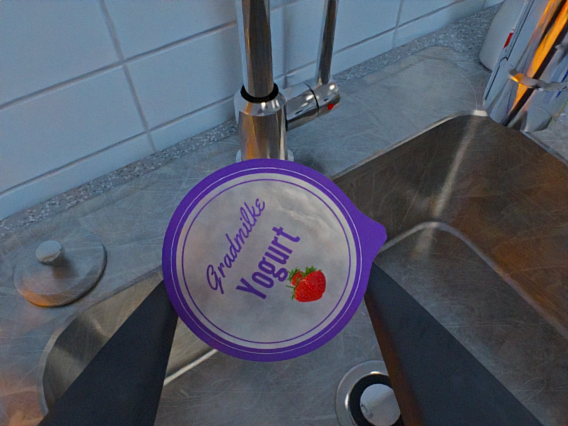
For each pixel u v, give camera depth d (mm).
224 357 484
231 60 414
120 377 122
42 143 366
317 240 149
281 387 465
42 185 393
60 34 316
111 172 416
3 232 378
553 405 451
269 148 374
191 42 378
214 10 369
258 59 315
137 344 134
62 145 377
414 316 140
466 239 566
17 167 368
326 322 152
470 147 487
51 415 111
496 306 514
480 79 483
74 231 367
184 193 397
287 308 151
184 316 151
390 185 474
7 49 303
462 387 113
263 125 352
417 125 443
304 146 428
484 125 463
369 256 150
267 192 146
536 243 480
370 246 149
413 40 531
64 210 386
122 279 348
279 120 356
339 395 458
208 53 395
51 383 318
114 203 391
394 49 521
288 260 149
